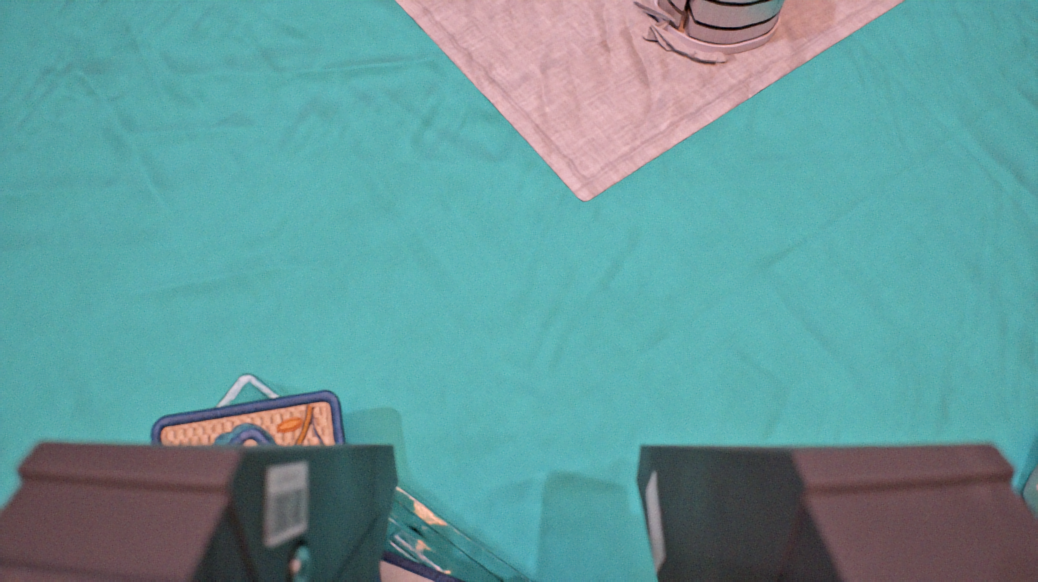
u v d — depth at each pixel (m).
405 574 0.246
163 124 0.368
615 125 0.365
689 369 0.313
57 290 0.327
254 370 0.311
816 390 0.309
